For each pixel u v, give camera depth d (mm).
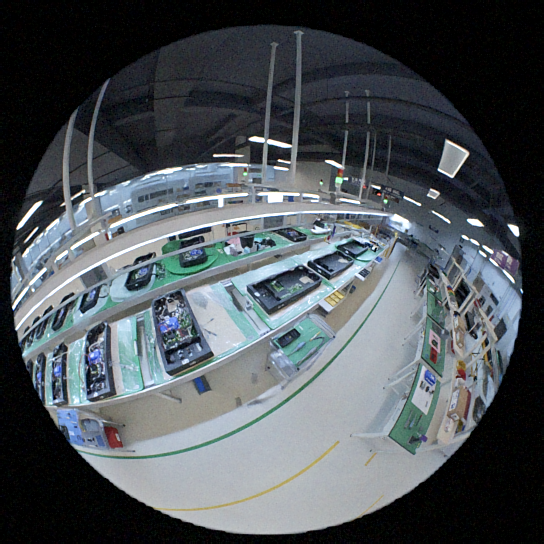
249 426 1134
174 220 698
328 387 1534
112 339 972
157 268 1994
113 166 1731
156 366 933
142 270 1833
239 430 1079
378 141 3469
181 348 1121
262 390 1527
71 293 1124
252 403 1380
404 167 2815
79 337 1239
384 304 2798
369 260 2680
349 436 913
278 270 2201
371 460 483
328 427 1080
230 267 2360
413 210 6296
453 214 3490
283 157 7402
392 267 4324
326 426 1096
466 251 3245
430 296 1860
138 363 894
